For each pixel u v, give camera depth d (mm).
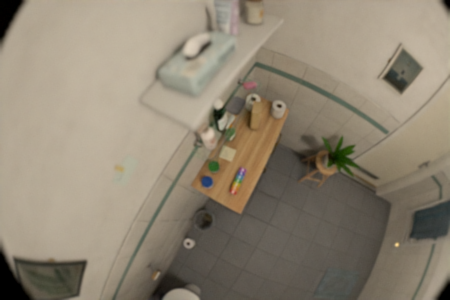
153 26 297
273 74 1170
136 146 455
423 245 532
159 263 1068
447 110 327
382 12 335
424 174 798
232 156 1117
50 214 176
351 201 1662
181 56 361
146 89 396
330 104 1095
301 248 1487
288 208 1693
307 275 1331
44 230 146
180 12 339
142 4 226
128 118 380
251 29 518
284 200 1734
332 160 1261
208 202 1748
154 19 285
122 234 511
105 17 172
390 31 384
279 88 1265
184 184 938
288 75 1102
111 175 387
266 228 1613
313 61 893
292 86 1172
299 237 1546
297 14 669
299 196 1743
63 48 126
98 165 328
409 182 1032
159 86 397
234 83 962
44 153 158
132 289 695
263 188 1801
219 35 400
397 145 993
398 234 1096
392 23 337
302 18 676
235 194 988
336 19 562
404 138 879
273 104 1174
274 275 1372
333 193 1728
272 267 1417
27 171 112
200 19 426
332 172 1394
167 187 747
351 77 807
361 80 771
